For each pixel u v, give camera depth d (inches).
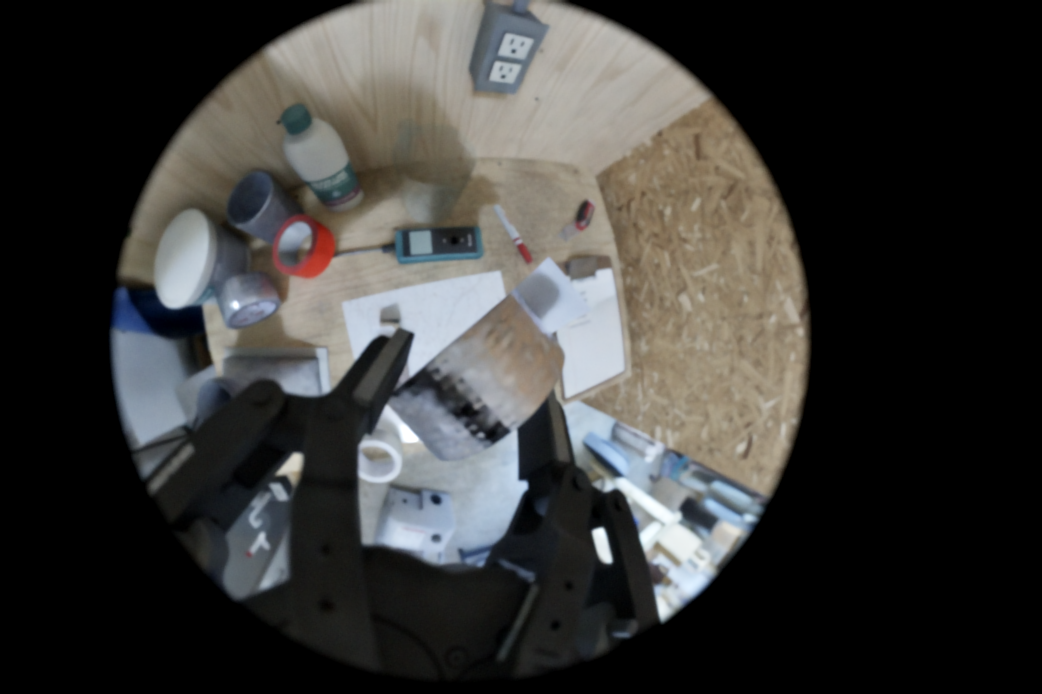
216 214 10.40
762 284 6.81
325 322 14.29
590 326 18.13
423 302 15.43
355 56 4.74
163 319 14.70
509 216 16.16
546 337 3.31
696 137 7.42
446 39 4.84
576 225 16.60
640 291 18.74
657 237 14.99
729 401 10.24
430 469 52.71
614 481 50.13
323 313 14.21
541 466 2.44
